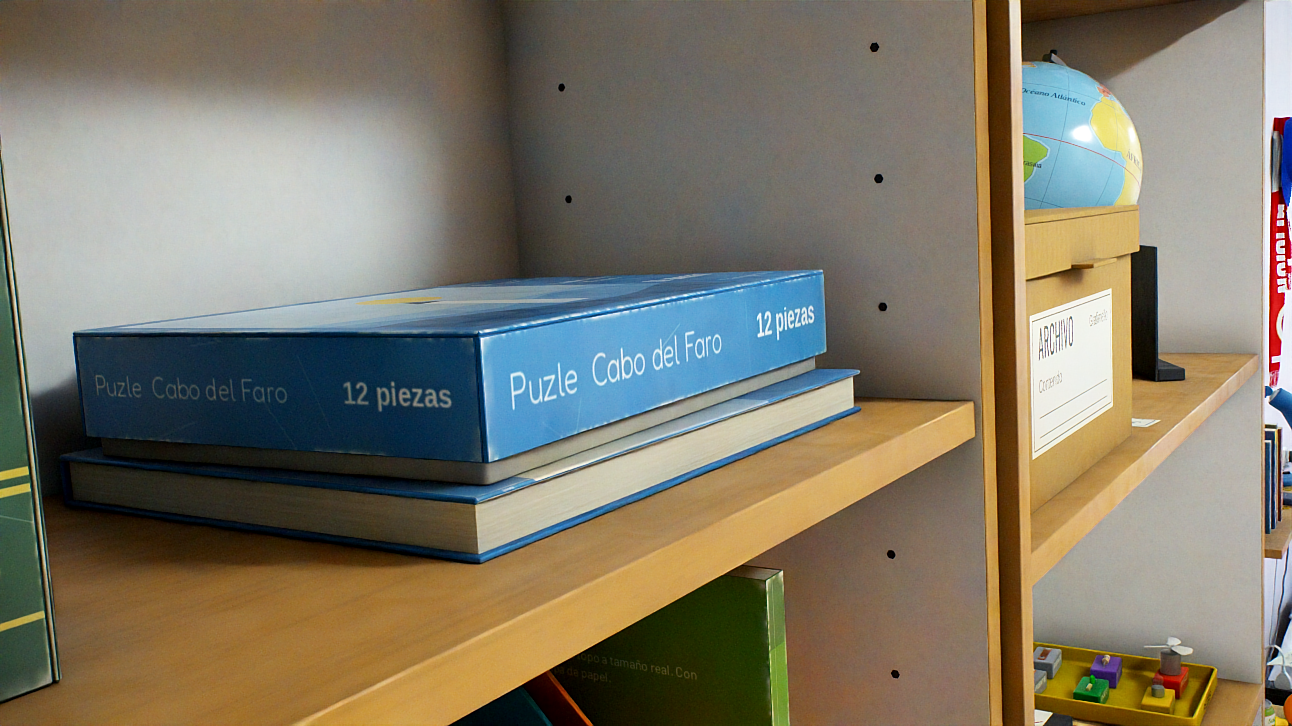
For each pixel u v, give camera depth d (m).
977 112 0.593
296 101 0.610
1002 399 0.625
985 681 0.625
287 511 0.416
